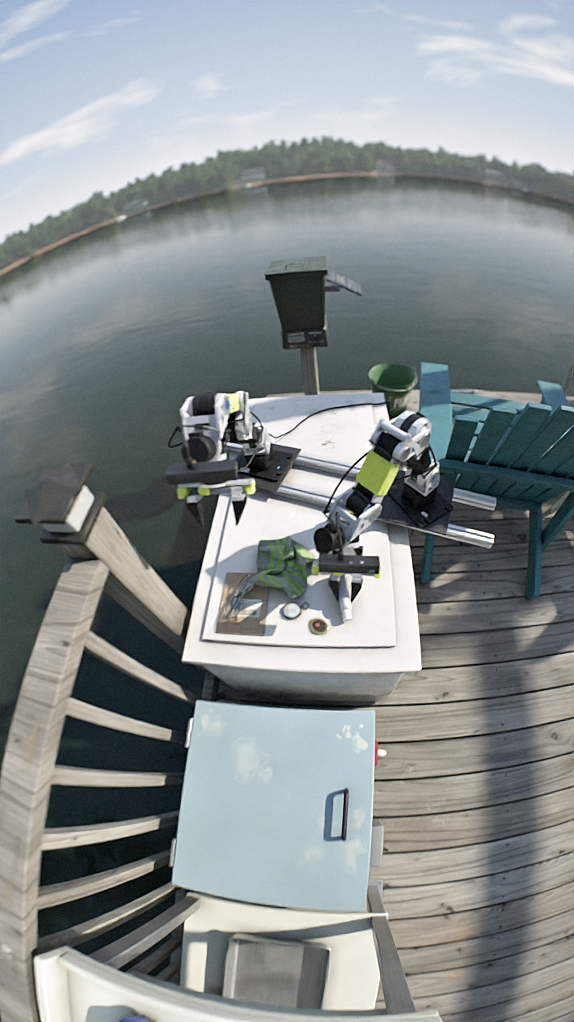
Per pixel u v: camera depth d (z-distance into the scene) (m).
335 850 0.586
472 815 0.885
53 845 0.355
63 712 0.462
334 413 1.401
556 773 0.895
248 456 1.151
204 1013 0.134
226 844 0.613
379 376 2.273
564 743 0.961
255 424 1.082
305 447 1.293
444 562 1.575
